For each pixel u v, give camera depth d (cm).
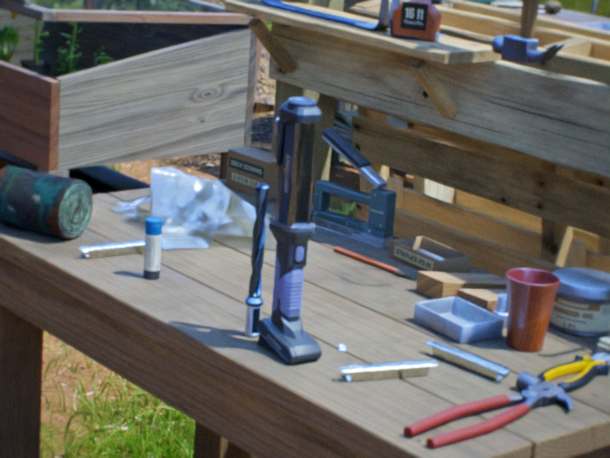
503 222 292.6
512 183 272.2
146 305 219.6
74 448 369.9
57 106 446.0
